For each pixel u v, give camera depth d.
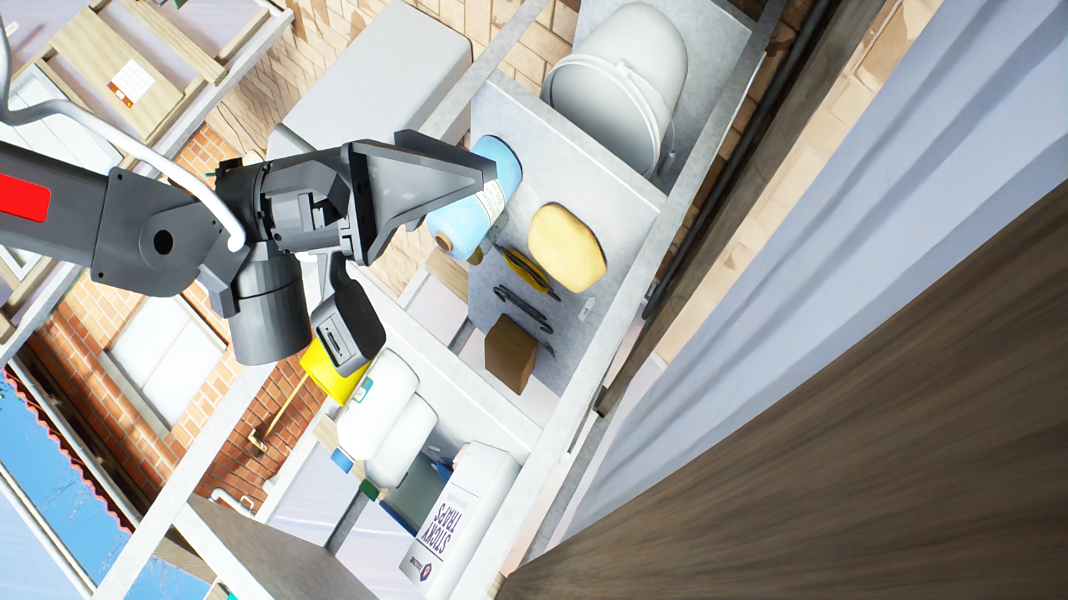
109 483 3.399
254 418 4.270
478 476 0.869
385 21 1.949
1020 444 0.090
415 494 1.412
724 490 0.254
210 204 0.341
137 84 2.302
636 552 0.355
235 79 2.412
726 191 1.692
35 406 3.683
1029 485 0.083
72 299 4.155
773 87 1.198
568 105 1.304
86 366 4.000
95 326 4.111
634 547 0.368
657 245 0.894
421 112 1.850
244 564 0.684
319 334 0.396
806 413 0.205
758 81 1.365
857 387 0.172
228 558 0.678
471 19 1.870
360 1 2.174
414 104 1.812
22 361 3.865
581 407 0.797
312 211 0.308
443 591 0.787
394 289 4.465
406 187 0.354
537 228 1.084
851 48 0.670
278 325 0.395
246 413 4.120
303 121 1.776
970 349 0.119
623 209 0.973
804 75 0.756
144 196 0.324
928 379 0.132
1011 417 0.095
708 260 1.140
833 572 0.133
